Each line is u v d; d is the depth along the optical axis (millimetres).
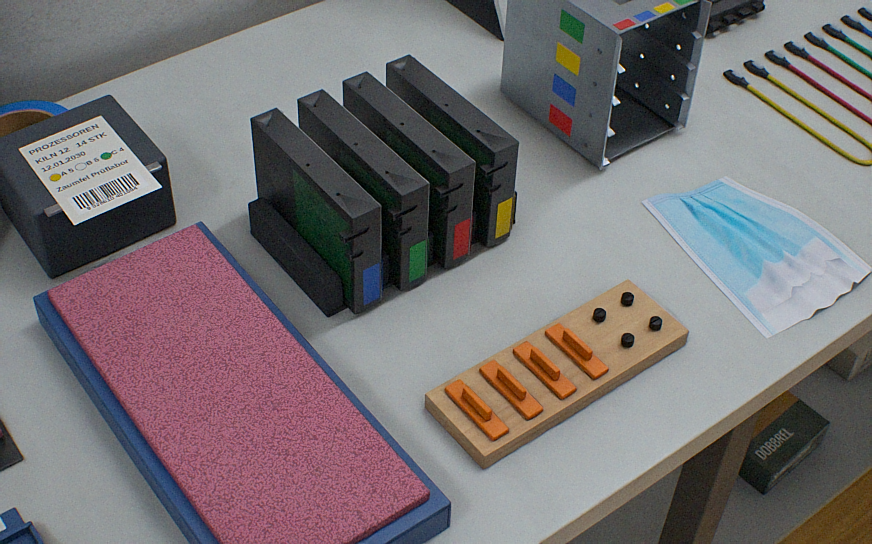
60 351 887
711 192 1049
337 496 763
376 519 752
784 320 942
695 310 948
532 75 1086
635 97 1132
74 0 1099
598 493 819
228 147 1074
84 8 1111
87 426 844
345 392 838
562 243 998
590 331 906
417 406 869
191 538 764
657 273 976
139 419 801
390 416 861
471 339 918
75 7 1104
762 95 1153
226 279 899
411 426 856
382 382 884
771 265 975
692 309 948
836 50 1218
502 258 983
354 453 788
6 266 956
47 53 1115
